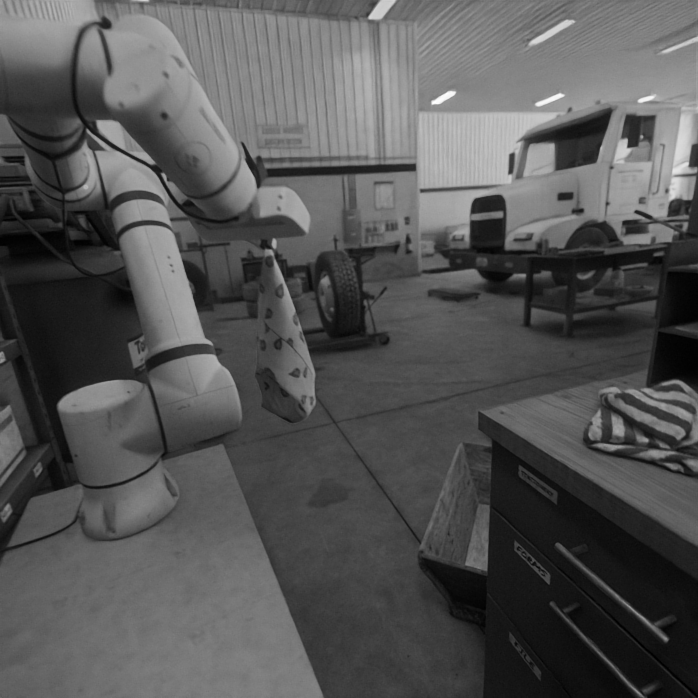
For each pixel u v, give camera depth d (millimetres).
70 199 884
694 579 476
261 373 812
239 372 4186
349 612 1461
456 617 1406
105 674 558
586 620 650
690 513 503
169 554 765
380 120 9330
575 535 643
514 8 8804
